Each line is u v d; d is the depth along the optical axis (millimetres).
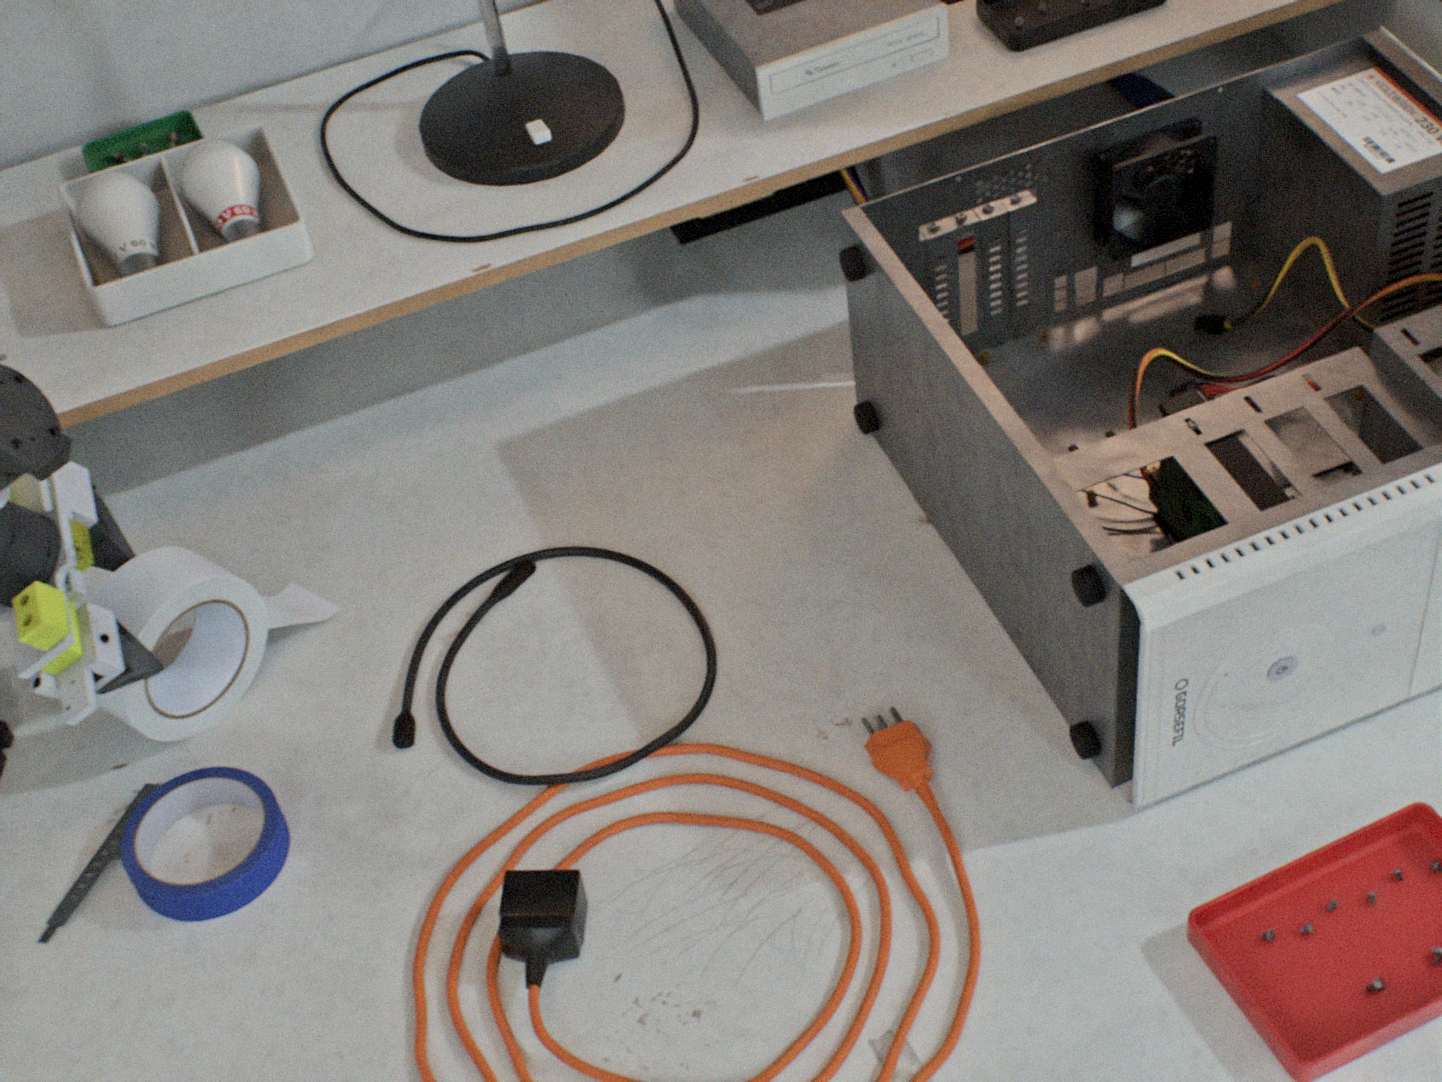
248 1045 1170
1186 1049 1105
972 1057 1116
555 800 1266
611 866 1228
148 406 1565
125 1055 1175
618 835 1243
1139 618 1122
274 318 1383
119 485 1508
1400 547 1126
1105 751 1213
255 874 1229
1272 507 1126
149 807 1264
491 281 1402
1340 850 1165
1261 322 1465
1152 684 1123
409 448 1501
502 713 1319
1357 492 1127
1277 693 1175
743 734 1286
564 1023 1158
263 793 1262
